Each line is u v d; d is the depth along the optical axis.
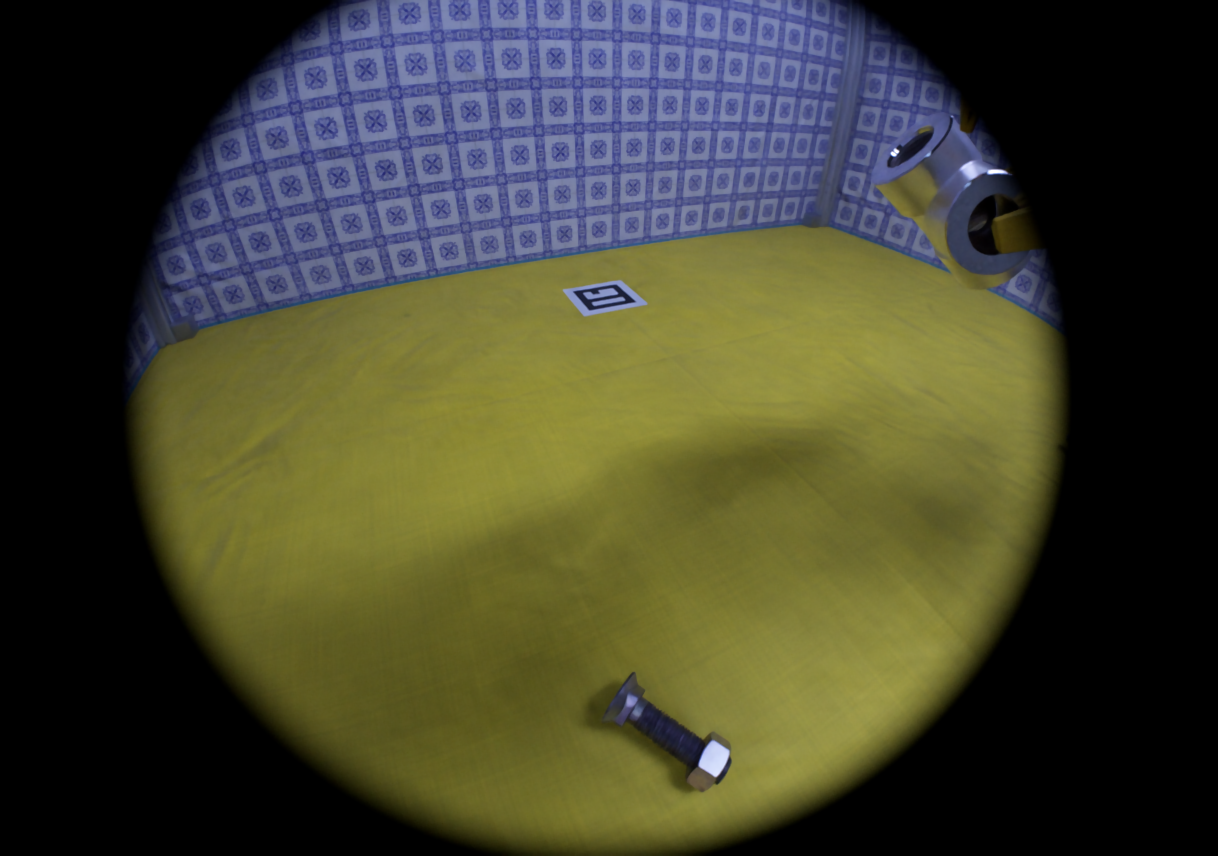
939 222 0.154
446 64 0.491
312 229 0.535
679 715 0.185
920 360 0.436
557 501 0.292
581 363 0.437
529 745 0.175
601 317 0.523
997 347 0.462
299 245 0.539
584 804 0.155
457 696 0.192
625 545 0.263
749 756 0.168
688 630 0.219
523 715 0.186
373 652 0.208
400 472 0.315
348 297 0.594
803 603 0.228
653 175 0.694
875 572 0.240
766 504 0.287
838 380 0.406
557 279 0.628
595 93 0.583
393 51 0.457
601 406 0.378
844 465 0.314
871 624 0.215
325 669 0.198
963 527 0.261
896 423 0.352
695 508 0.286
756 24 0.603
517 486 0.304
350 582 0.241
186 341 0.506
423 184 0.564
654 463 0.320
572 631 0.220
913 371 0.418
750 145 0.730
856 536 0.262
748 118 0.698
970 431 0.340
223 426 0.359
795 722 0.179
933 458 0.316
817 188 0.848
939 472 0.303
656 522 0.277
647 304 0.552
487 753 0.172
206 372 0.438
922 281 0.631
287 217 0.513
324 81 0.444
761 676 0.198
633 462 0.321
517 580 0.245
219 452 0.331
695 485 0.302
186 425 0.360
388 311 0.549
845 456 0.322
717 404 0.378
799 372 0.418
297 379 0.421
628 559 0.255
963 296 0.587
